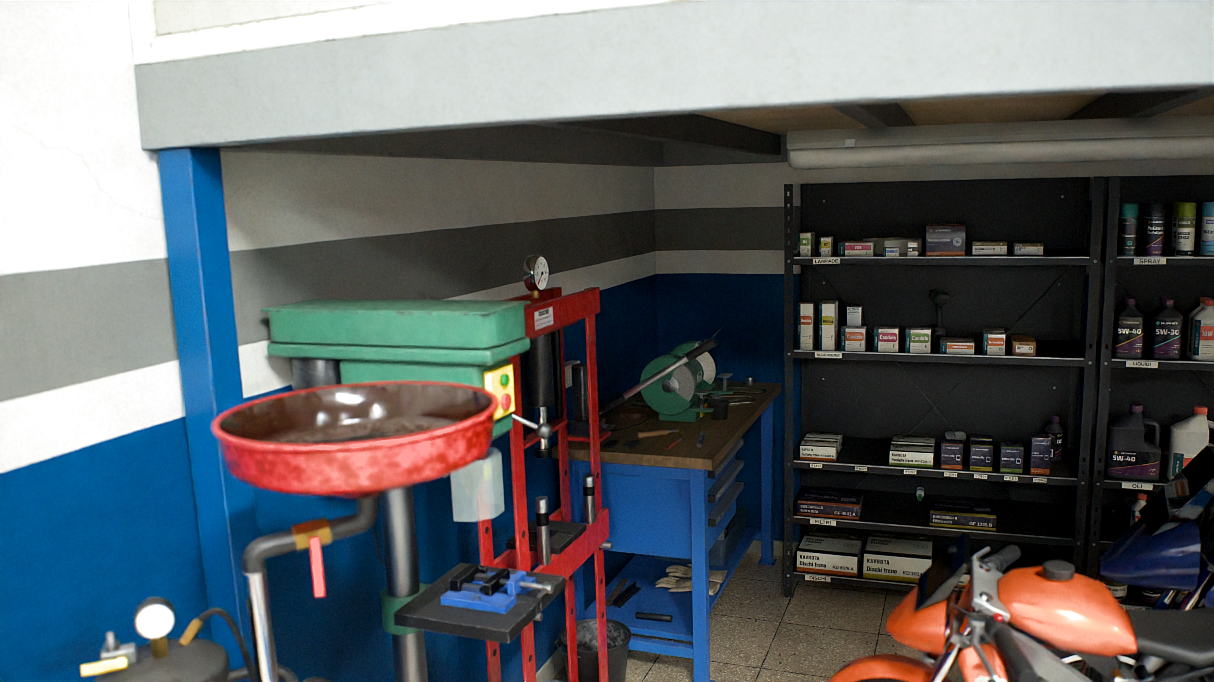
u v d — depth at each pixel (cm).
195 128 161.8
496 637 181.8
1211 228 337.9
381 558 226.6
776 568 442.8
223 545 179.0
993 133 220.5
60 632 153.9
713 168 437.3
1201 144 205.8
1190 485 346.1
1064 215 386.3
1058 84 113.9
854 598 406.9
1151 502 392.7
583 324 370.1
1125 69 111.0
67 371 154.5
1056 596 155.1
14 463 145.6
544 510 254.7
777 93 126.2
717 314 448.7
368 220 234.3
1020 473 369.9
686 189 443.6
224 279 175.0
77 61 153.9
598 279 383.8
